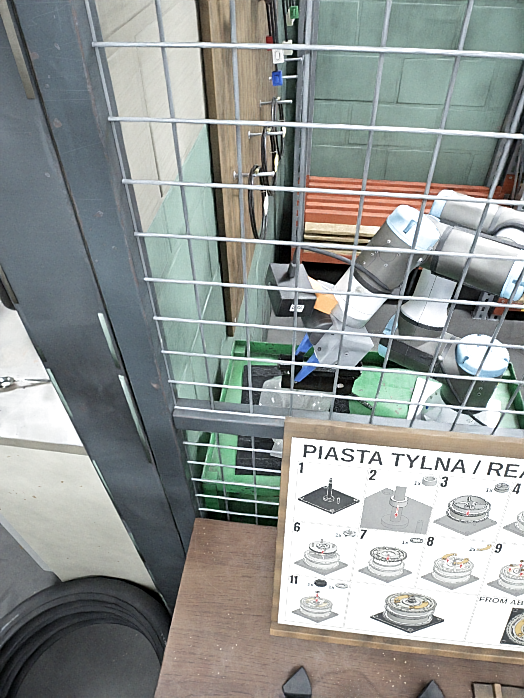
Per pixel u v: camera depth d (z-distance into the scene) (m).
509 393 1.053
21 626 1.255
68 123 0.355
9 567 1.588
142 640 1.439
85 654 1.412
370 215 2.140
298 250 0.434
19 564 1.595
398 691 0.633
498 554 0.581
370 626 0.650
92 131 0.357
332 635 0.653
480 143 2.271
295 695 0.622
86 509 1.078
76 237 0.429
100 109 0.352
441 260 0.625
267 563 0.753
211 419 0.612
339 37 2.033
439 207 0.801
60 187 0.394
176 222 0.713
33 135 0.365
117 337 0.517
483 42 1.974
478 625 0.628
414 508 0.570
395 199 2.262
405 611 0.633
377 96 0.335
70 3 0.298
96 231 0.422
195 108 0.758
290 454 0.563
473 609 0.618
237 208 1.108
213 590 0.726
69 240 0.432
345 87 2.173
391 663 0.656
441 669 0.649
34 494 1.059
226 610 0.706
